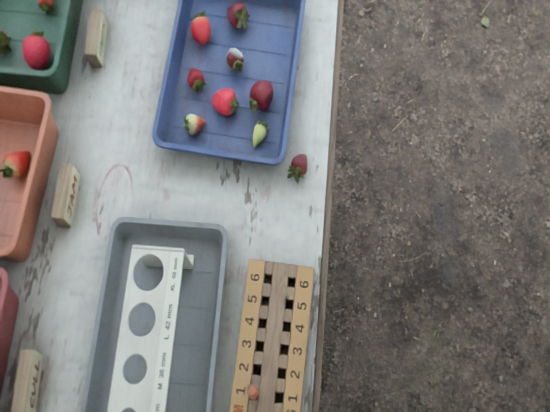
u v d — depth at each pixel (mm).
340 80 2119
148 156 1075
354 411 1797
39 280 1008
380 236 1956
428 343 1857
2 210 1039
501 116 2086
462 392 1817
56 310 994
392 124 2073
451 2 2217
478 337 1864
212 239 1026
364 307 1888
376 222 1969
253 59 1130
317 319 995
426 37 2173
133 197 1052
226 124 1091
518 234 1963
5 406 950
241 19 1126
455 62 2145
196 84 1089
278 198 1054
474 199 1995
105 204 1048
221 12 1159
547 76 2131
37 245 1025
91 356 943
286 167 1072
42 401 953
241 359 944
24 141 1076
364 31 2178
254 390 896
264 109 1081
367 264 1929
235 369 939
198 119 1069
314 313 996
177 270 933
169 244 1024
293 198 1055
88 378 933
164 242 1025
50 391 957
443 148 2048
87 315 992
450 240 1955
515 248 1948
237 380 934
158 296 921
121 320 910
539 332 1872
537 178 2019
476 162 2033
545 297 1903
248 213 1046
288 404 925
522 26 2189
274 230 1037
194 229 1010
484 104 2099
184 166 1070
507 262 1934
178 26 1115
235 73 1121
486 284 1913
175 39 1106
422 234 1959
